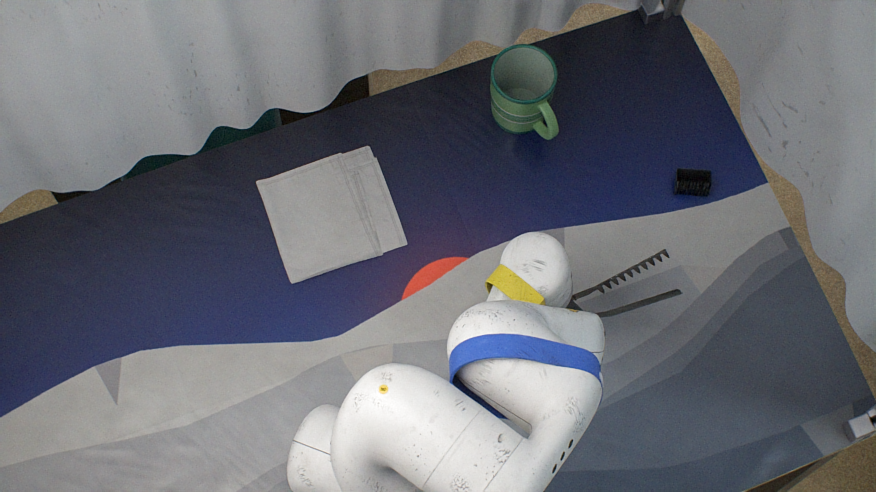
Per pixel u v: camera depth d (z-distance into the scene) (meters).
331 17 1.633
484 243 1.733
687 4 1.840
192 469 1.614
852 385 1.665
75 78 1.510
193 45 1.585
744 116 1.791
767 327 1.694
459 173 1.770
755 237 1.741
